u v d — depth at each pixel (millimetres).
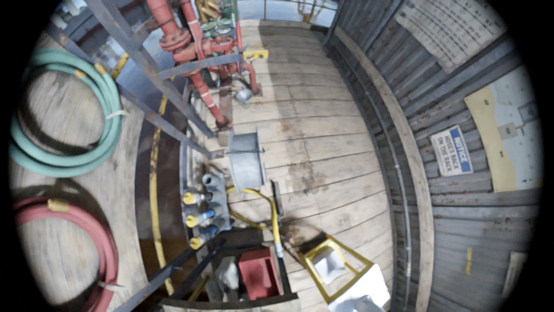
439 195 684
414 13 409
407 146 999
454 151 530
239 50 487
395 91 1013
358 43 1251
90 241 117
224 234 1106
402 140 1050
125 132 300
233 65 1039
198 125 1027
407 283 804
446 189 621
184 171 734
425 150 819
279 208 1221
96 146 176
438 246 613
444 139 609
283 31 2097
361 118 1636
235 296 697
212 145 1309
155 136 625
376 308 343
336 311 424
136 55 289
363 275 500
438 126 647
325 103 1616
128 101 300
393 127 1175
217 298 798
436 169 723
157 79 461
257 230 1153
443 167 644
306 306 964
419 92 746
